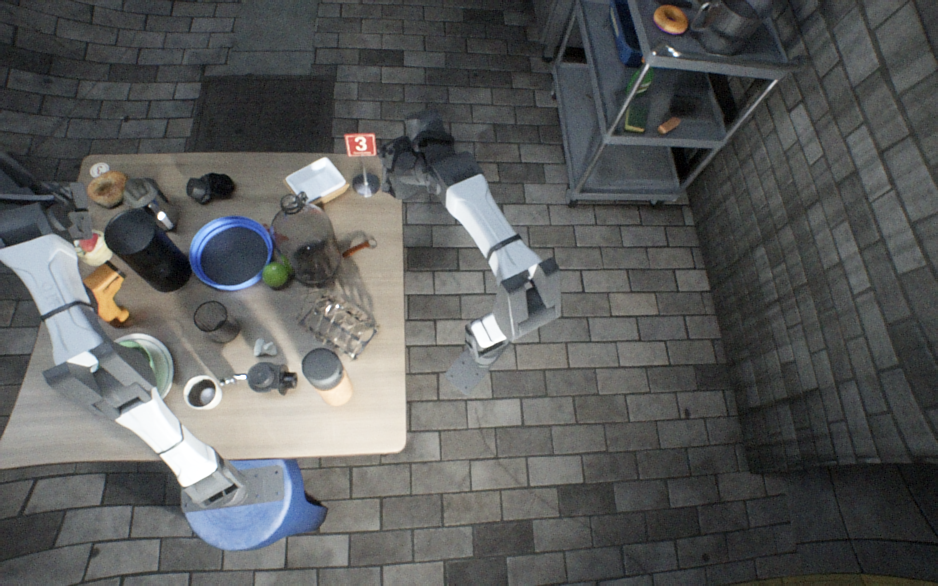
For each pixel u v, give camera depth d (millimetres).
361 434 1058
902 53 1294
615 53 1881
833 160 1468
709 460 1892
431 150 820
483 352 1070
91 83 2154
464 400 1865
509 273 721
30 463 962
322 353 875
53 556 1538
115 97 2144
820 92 1507
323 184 1229
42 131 2044
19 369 1710
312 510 1490
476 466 1788
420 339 1924
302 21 2411
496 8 2591
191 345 1080
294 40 2362
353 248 1191
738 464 1902
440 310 1976
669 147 2177
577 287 2083
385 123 2254
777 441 1738
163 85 2195
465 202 768
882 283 1319
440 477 1759
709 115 1830
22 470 1608
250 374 991
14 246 657
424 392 1856
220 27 2348
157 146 2082
